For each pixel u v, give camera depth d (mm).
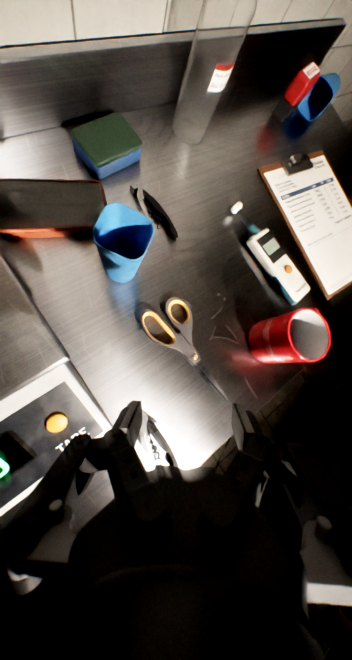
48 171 339
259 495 112
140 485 93
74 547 78
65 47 284
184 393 347
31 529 82
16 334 217
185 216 398
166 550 76
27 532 81
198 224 403
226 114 466
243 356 388
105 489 295
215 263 401
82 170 355
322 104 559
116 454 111
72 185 328
